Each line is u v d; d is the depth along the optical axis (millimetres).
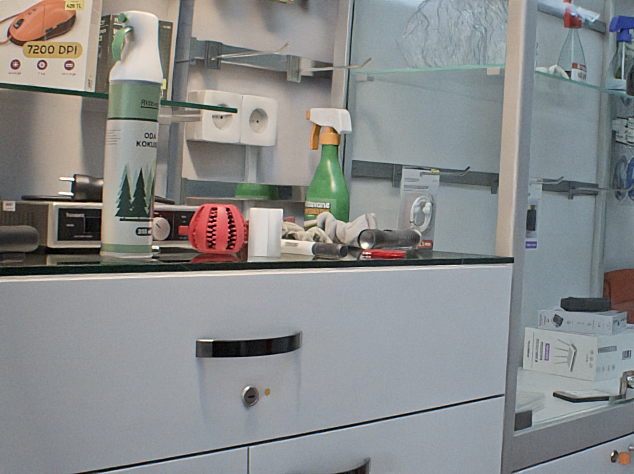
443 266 1401
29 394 875
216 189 1564
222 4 1563
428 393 1362
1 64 1162
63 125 1350
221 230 1166
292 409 1158
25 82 1168
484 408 1471
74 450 918
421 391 1349
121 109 1032
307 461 1183
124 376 963
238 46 1575
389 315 1286
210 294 1048
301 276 1155
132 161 1037
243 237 1190
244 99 1568
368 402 1265
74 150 1369
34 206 1102
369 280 1250
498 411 1501
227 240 1170
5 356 852
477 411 1457
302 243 1264
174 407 1017
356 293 1233
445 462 1404
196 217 1180
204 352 1038
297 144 1728
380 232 1460
